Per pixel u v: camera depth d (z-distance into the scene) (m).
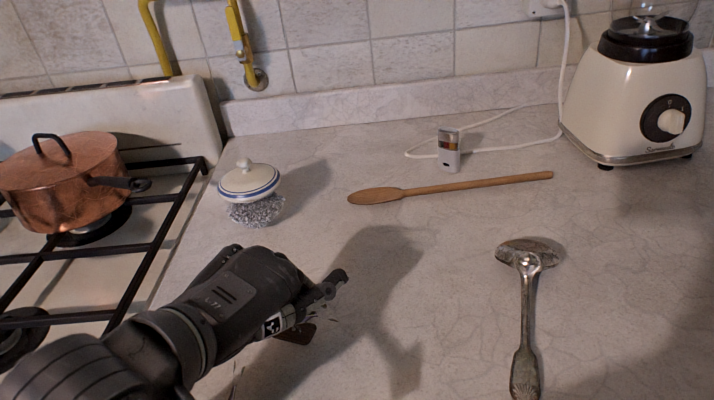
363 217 0.685
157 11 0.842
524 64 0.895
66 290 0.686
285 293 0.395
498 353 0.477
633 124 0.666
